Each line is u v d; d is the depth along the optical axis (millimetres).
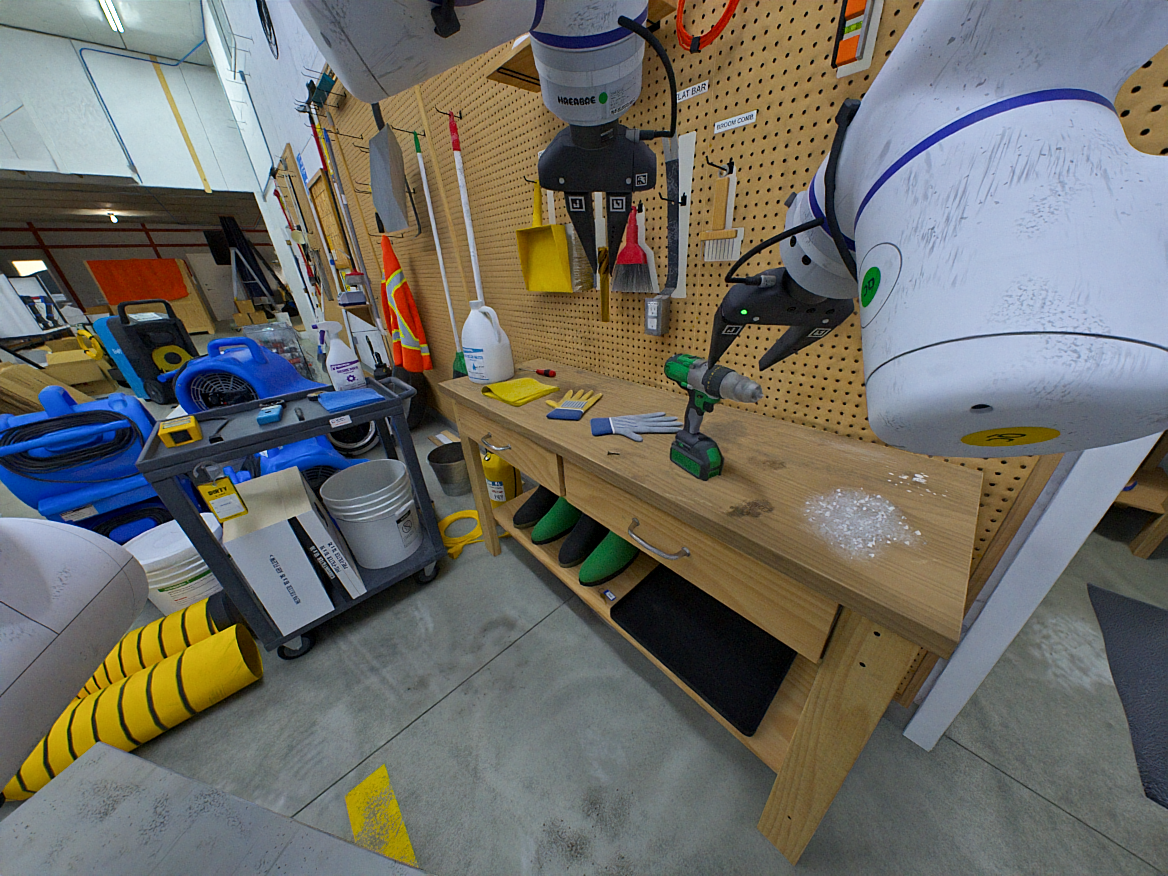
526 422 1006
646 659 1243
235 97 5539
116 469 1402
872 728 544
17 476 1228
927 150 170
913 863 799
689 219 962
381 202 2068
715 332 424
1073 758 948
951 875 780
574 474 898
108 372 4636
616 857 829
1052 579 688
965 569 486
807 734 644
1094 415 129
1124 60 144
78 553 296
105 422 1364
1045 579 695
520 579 1585
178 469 910
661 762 985
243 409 1246
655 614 1154
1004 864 789
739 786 932
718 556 635
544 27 262
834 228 241
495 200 1551
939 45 169
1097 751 958
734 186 856
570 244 1312
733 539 583
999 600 758
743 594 622
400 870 284
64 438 1261
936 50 170
